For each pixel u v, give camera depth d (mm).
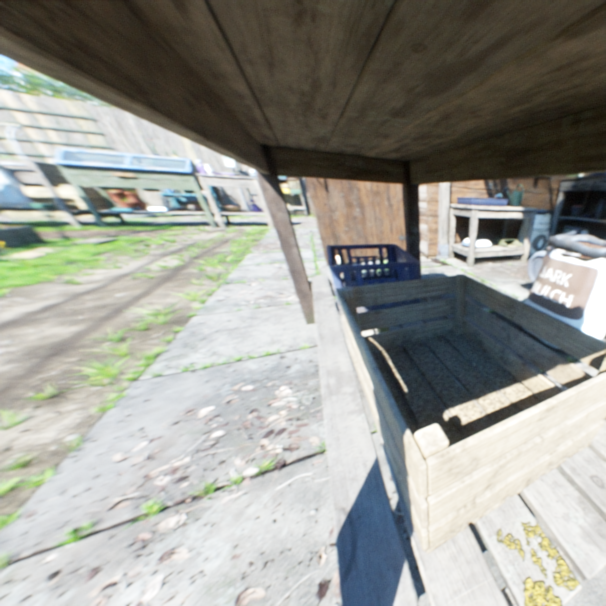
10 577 416
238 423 710
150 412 731
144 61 210
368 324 575
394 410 223
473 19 220
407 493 281
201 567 435
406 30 239
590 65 283
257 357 1003
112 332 1118
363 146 820
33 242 2463
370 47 269
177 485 556
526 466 317
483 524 310
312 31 247
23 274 1694
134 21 210
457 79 331
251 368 931
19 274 1657
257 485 563
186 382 849
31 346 999
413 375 549
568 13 208
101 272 1852
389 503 327
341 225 2145
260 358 989
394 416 218
